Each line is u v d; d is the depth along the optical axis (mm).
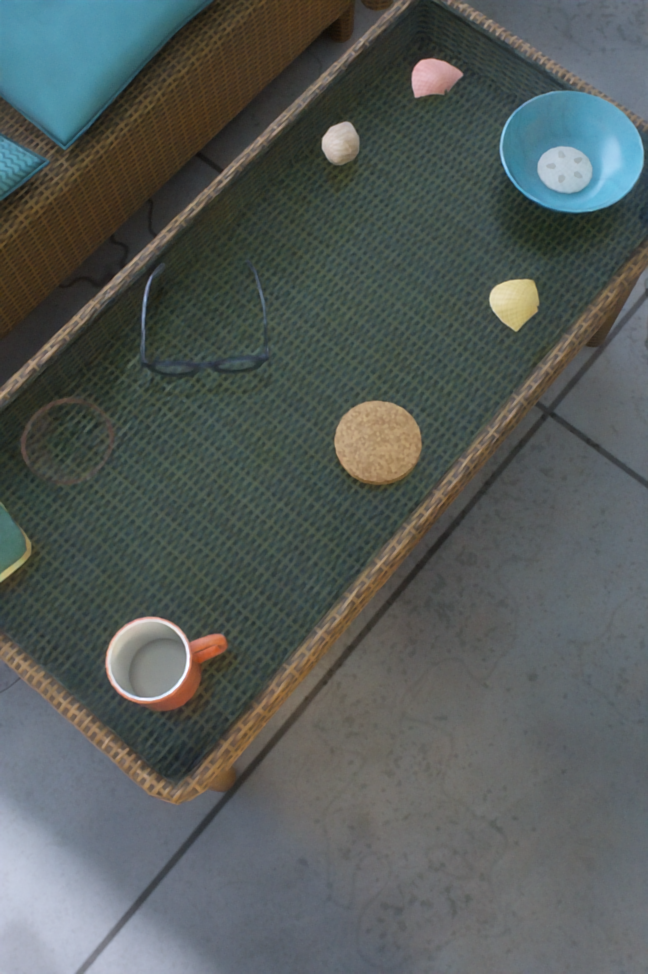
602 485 1615
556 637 1539
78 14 1433
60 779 1473
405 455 1133
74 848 1443
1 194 1390
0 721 1498
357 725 1497
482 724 1498
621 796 1466
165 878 1431
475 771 1477
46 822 1454
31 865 1436
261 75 1682
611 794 1467
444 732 1494
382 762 1481
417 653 1531
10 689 1513
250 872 1433
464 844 1445
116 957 1399
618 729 1496
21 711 1503
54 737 1491
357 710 1504
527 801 1464
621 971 1394
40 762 1480
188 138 1627
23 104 1424
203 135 1657
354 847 1444
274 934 1408
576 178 1249
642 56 1878
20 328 1701
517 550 1581
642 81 1860
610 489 1613
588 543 1585
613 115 1245
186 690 1014
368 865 1436
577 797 1466
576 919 1415
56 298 1718
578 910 1418
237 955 1400
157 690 1062
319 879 1430
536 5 1915
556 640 1537
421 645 1534
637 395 1664
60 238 1521
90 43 1424
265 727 1496
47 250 1514
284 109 1840
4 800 1463
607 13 1909
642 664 1526
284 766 1479
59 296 1720
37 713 1502
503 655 1530
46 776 1474
